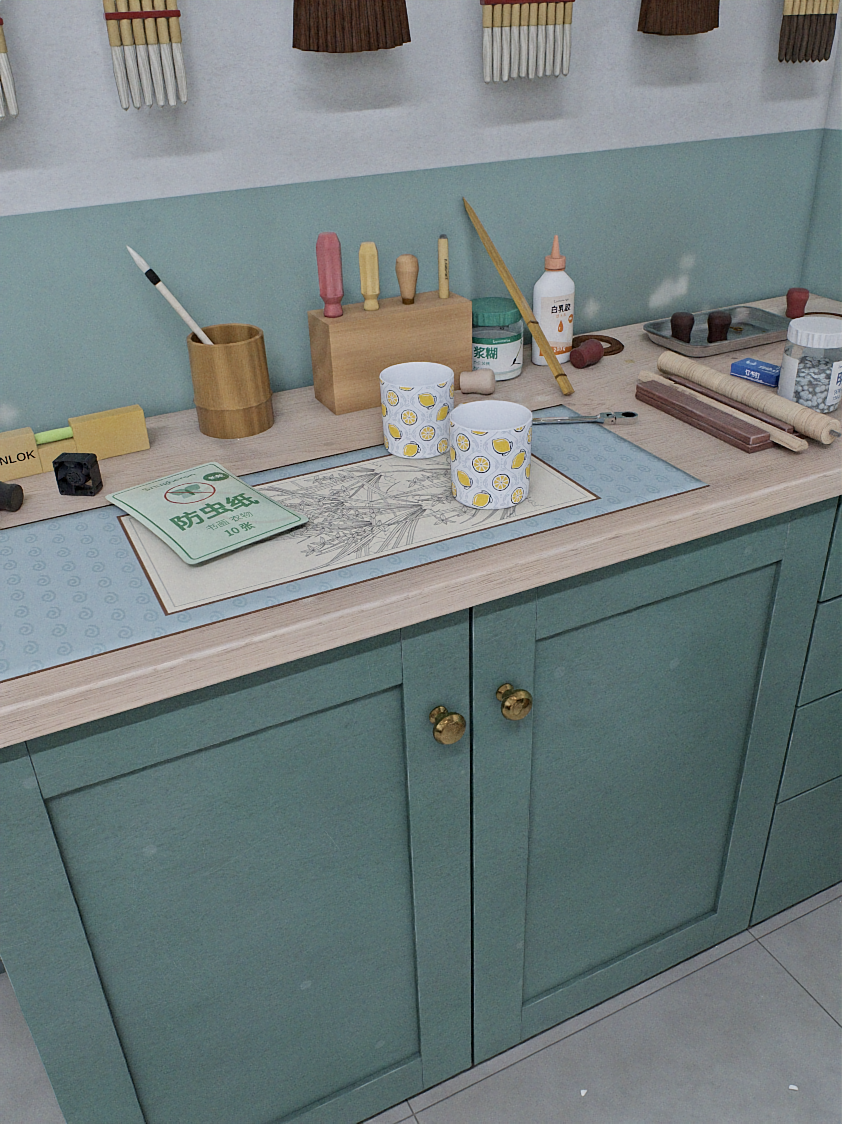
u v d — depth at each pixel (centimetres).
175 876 87.9
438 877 103.6
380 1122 127.4
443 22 115.9
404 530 91.3
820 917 153.4
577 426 112.1
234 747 84.3
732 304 156.0
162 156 108.7
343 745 90.0
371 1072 115.7
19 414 114.0
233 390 109.6
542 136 128.3
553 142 129.4
